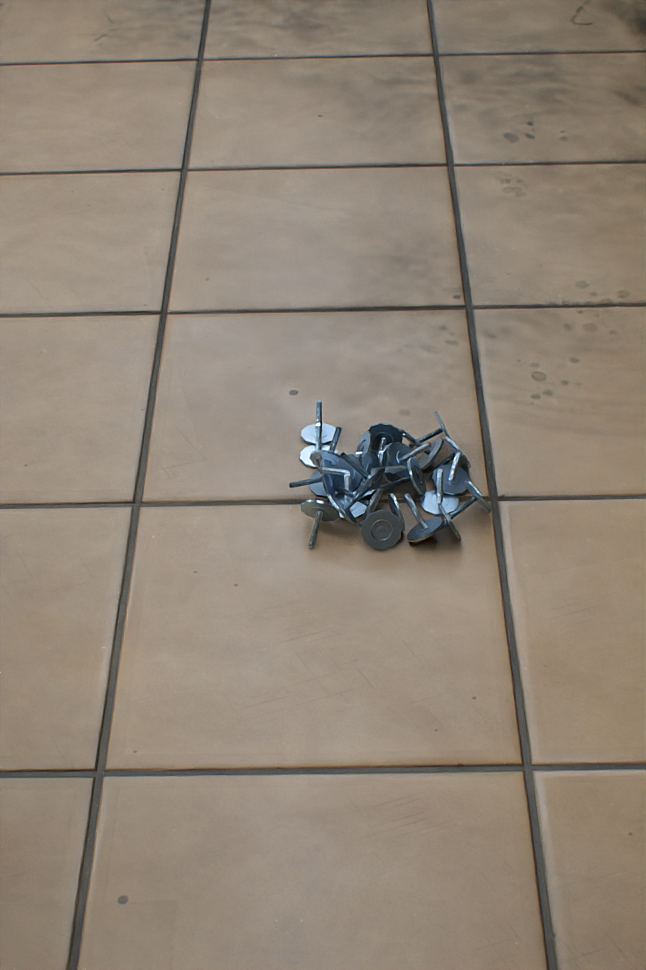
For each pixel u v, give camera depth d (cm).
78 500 158.5
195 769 131.4
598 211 200.4
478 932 118.4
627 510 155.5
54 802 128.9
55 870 123.6
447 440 159.2
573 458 162.0
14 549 152.9
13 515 156.8
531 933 118.2
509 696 136.8
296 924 119.3
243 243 196.1
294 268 191.3
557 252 193.0
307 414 168.6
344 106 224.6
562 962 116.2
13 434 167.0
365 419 167.7
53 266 192.9
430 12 250.0
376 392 171.4
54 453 164.4
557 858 123.5
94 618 145.3
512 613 144.9
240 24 247.5
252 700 137.1
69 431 167.2
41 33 246.6
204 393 171.9
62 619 145.3
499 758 131.5
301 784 129.8
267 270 191.1
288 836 125.7
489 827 126.0
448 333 179.9
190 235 197.9
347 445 164.4
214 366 175.8
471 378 173.1
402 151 213.8
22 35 246.2
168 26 247.5
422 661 140.3
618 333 179.2
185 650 141.9
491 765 131.1
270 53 238.9
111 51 240.8
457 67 233.8
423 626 143.6
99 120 222.9
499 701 136.4
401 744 132.9
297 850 124.6
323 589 147.7
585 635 142.3
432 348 177.7
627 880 121.7
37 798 129.2
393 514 150.8
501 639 142.2
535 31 243.2
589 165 209.8
